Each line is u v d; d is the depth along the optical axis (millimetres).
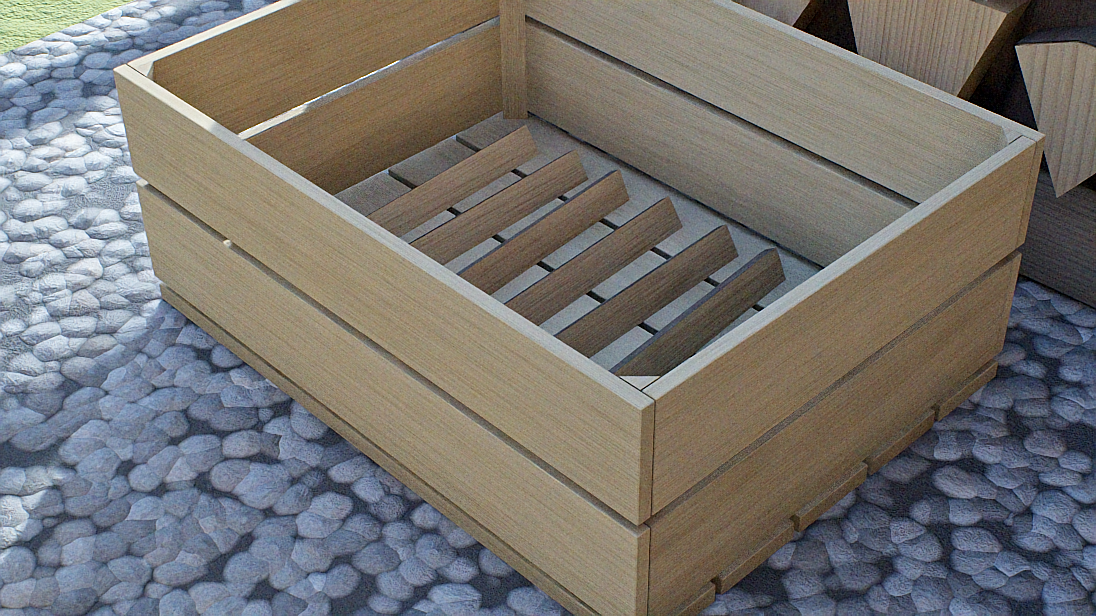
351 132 1031
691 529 740
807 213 965
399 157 1072
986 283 854
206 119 848
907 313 801
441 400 783
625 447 683
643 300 948
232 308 915
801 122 936
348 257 788
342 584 804
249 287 886
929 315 828
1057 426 888
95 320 975
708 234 983
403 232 1020
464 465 795
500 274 974
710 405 701
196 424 899
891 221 918
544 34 1073
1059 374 922
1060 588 795
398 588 801
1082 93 873
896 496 847
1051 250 968
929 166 879
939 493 848
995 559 811
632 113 1043
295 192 799
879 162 905
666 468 698
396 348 793
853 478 843
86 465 874
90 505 850
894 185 904
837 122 915
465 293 726
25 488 861
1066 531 825
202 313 959
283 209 816
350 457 876
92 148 1129
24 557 821
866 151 908
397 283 764
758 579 802
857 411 810
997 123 834
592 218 1025
